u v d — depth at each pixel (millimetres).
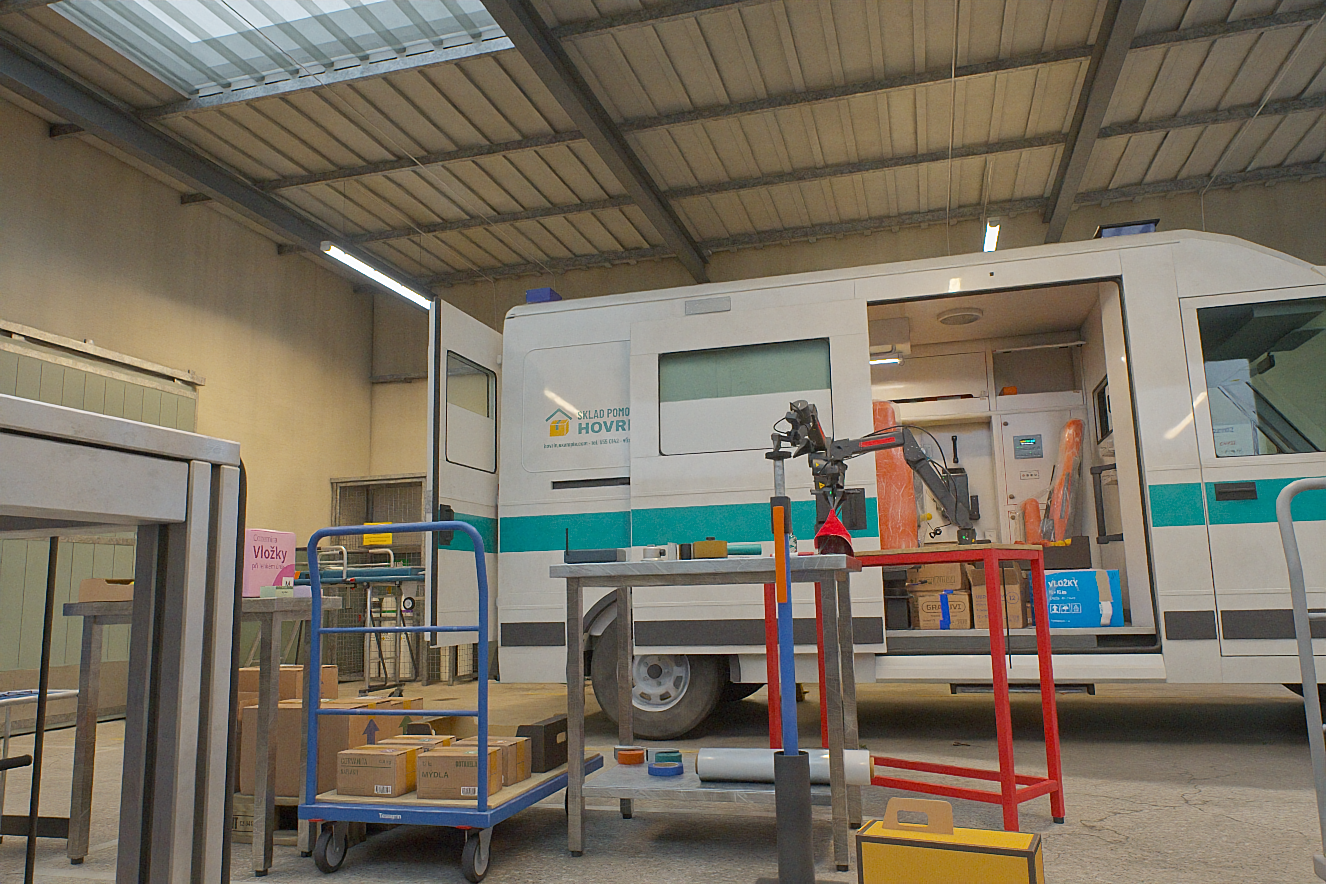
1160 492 4408
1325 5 5293
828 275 5091
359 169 6952
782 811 2356
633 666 5048
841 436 4784
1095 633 4509
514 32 4907
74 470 483
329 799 2675
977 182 7562
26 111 6125
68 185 6395
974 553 2966
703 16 5302
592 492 5189
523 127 6500
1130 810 3163
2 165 5937
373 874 2636
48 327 6178
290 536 3011
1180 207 7867
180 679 539
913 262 4986
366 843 2977
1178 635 4299
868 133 6707
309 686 2707
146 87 5885
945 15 5348
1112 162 7264
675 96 6145
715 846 2840
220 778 561
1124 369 4675
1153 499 4412
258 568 2843
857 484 4711
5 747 3131
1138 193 7617
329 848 2655
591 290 9247
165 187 7231
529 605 5192
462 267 9205
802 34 5496
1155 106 6427
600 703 5034
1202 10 5360
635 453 5075
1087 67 5867
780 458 2512
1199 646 4282
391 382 9724
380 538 8778
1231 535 4303
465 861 2500
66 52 5495
